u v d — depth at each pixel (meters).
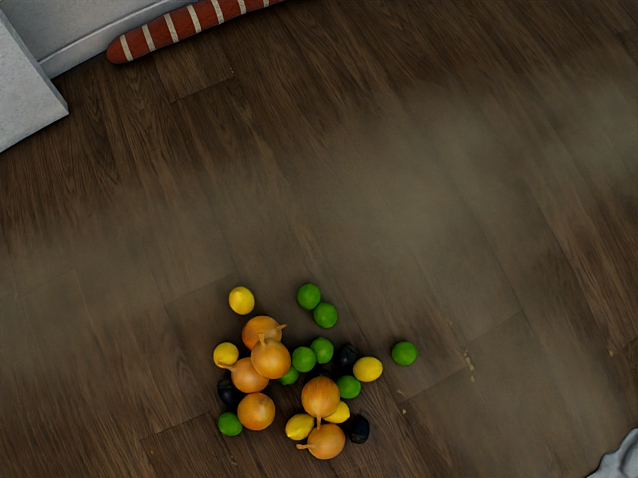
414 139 1.208
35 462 0.939
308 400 0.934
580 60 1.335
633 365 1.094
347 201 1.155
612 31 1.397
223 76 1.224
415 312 1.099
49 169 1.131
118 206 1.118
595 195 1.210
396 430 1.029
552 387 1.070
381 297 1.103
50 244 1.082
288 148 1.180
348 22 1.295
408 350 1.021
